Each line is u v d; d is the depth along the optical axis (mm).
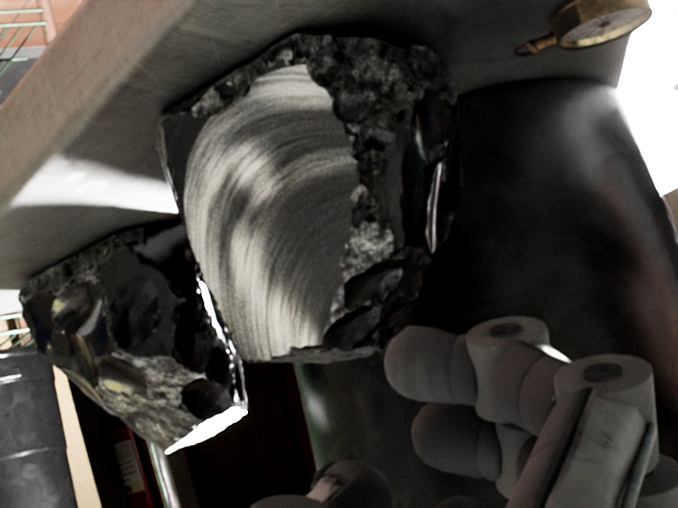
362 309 435
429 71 450
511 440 241
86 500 2307
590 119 575
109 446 5306
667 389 536
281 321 439
